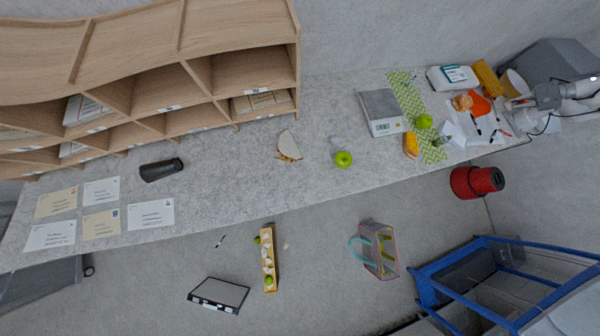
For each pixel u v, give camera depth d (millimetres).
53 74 241
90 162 553
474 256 1264
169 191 566
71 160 465
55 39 264
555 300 578
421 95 799
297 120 690
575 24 668
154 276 1182
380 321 1262
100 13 286
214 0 326
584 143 830
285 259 1338
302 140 669
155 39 282
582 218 887
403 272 1391
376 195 1557
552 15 578
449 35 650
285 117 689
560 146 939
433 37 655
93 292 1062
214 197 579
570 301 564
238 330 1150
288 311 1230
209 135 637
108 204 524
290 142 638
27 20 258
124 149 569
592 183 830
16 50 247
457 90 846
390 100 700
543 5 520
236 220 566
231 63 456
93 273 1090
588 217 865
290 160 631
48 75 239
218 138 637
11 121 271
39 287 912
